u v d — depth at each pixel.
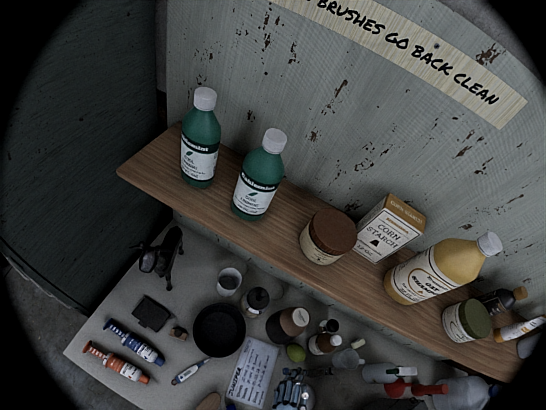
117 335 0.744
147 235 0.975
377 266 0.552
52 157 0.410
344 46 0.369
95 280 0.757
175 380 0.728
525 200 0.407
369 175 0.514
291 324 0.833
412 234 0.449
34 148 0.364
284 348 0.884
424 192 0.489
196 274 0.936
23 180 0.369
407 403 0.716
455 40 0.303
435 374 0.986
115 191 0.647
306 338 0.927
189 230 1.024
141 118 0.597
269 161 0.392
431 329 0.503
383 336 1.021
